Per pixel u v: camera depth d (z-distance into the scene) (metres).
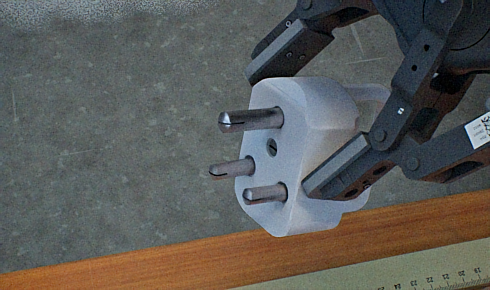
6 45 1.659
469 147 0.437
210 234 1.541
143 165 1.582
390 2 0.467
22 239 1.528
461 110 1.640
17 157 1.581
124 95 1.630
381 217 0.730
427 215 0.732
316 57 1.670
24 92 1.626
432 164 0.447
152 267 0.709
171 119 1.616
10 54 1.653
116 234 1.536
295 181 0.490
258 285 0.700
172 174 1.578
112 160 1.584
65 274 0.705
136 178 1.573
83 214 1.547
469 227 0.729
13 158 1.580
